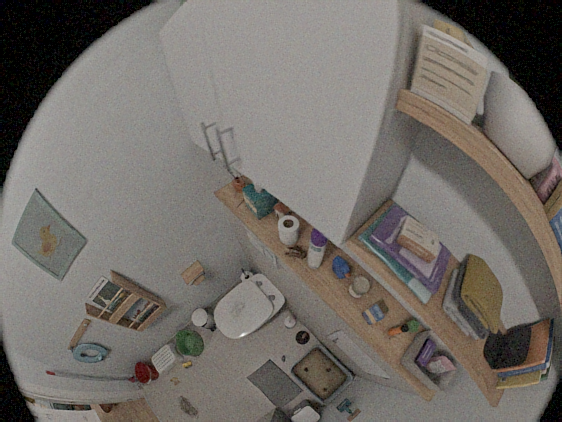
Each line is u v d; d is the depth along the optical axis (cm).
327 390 144.4
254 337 172.5
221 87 26.2
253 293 144.5
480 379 21.1
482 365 22.6
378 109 13.3
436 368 48.7
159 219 81.4
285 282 111.4
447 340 27.9
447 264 31.7
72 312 55.5
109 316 81.0
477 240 27.0
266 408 142.0
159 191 71.1
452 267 33.9
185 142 63.5
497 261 23.6
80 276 54.8
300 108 20.4
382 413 69.4
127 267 80.9
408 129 20.4
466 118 8.1
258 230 84.3
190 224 100.5
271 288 150.7
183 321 163.7
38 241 23.6
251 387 151.4
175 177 72.9
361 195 26.2
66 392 38.0
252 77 19.9
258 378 154.0
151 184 65.3
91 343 77.0
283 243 80.6
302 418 114.9
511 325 22.6
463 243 31.1
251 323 134.7
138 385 138.0
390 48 6.2
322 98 16.8
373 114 14.2
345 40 7.9
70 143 20.4
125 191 56.5
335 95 15.3
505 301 23.9
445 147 22.0
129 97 29.0
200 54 19.1
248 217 87.8
